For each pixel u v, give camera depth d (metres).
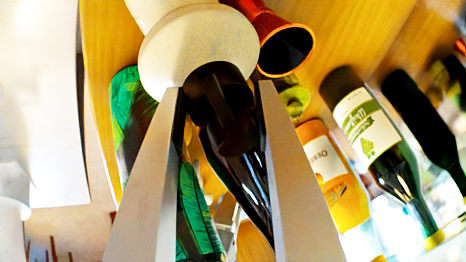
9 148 0.384
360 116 0.355
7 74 0.283
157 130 0.110
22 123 0.361
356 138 0.361
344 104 0.376
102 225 2.682
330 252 0.073
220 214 0.352
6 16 0.222
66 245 2.840
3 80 0.285
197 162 0.397
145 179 0.094
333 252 0.072
